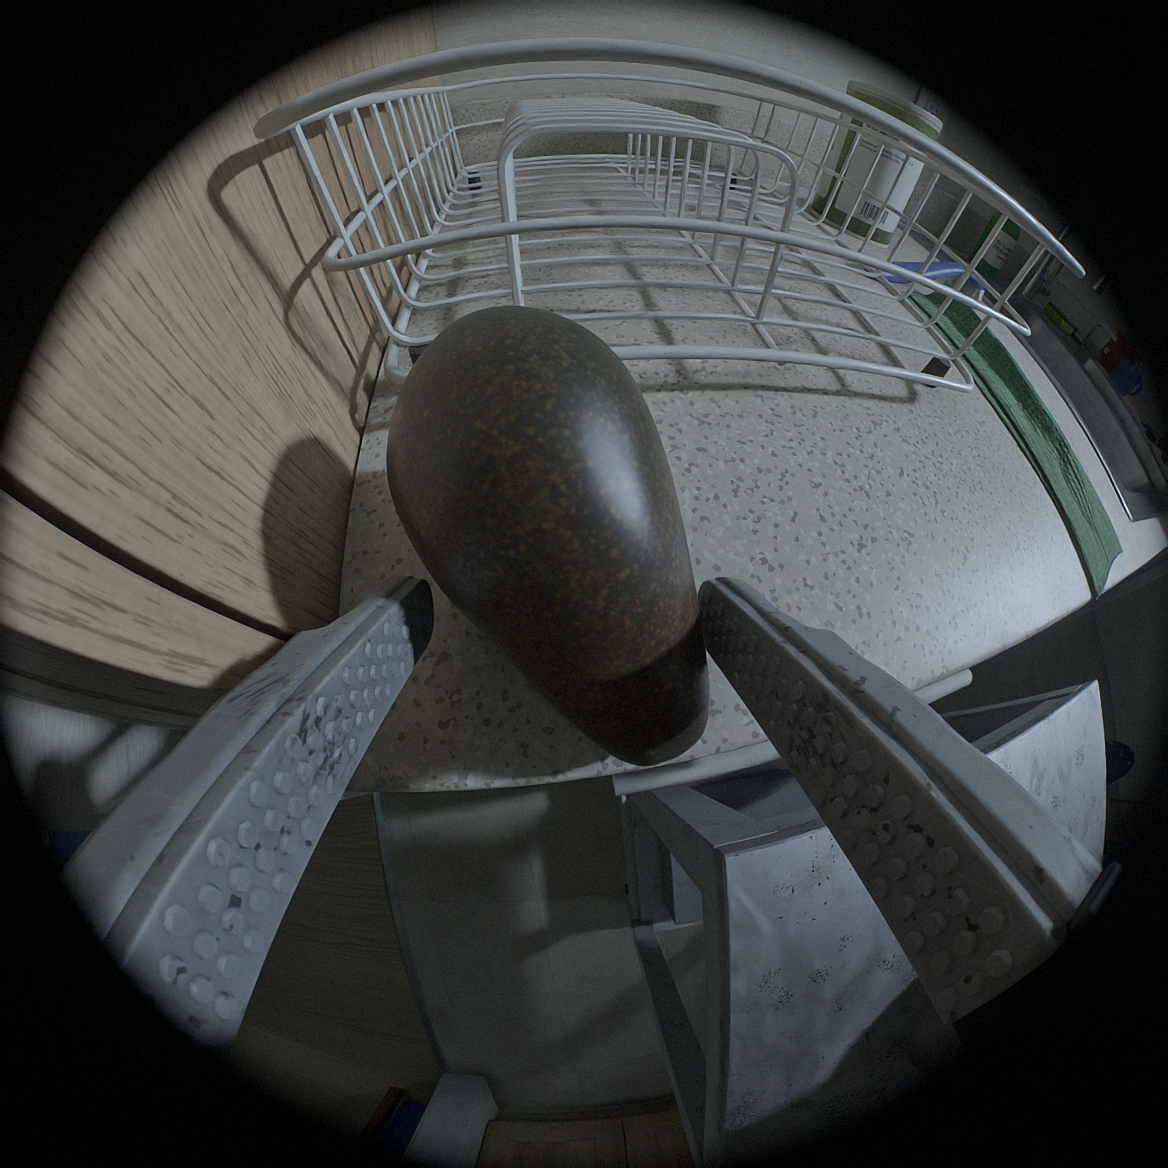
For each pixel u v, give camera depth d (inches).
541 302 6.91
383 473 5.34
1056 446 6.05
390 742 4.05
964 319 7.81
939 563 4.94
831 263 6.95
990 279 12.91
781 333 6.77
